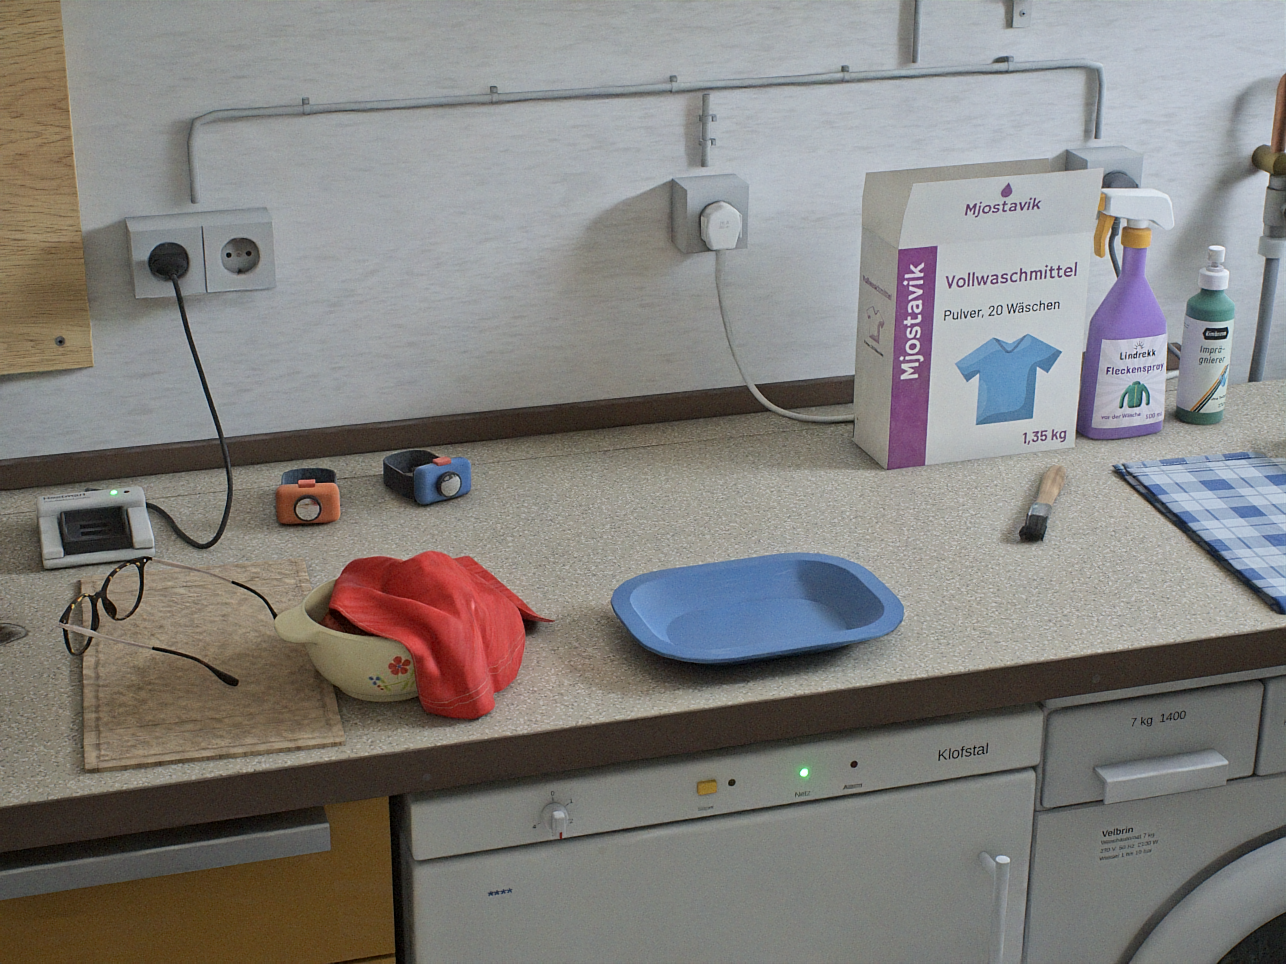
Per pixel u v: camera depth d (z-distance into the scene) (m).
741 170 2.316
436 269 2.258
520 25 2.191
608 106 2.248
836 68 2.305
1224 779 1.983
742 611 1.941
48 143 2.084
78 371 2.189
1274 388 2.489
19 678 1.826
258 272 2.154
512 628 1.838
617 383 2.364
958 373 2.242
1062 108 2.398
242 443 2.249
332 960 1.799
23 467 2.192
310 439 2.269
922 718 1.885
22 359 2.152
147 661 1.846
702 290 2.353
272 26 2.121
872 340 2.253
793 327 2.400
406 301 2.261
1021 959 2.038
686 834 1.837
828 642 1.833
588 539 2.093
